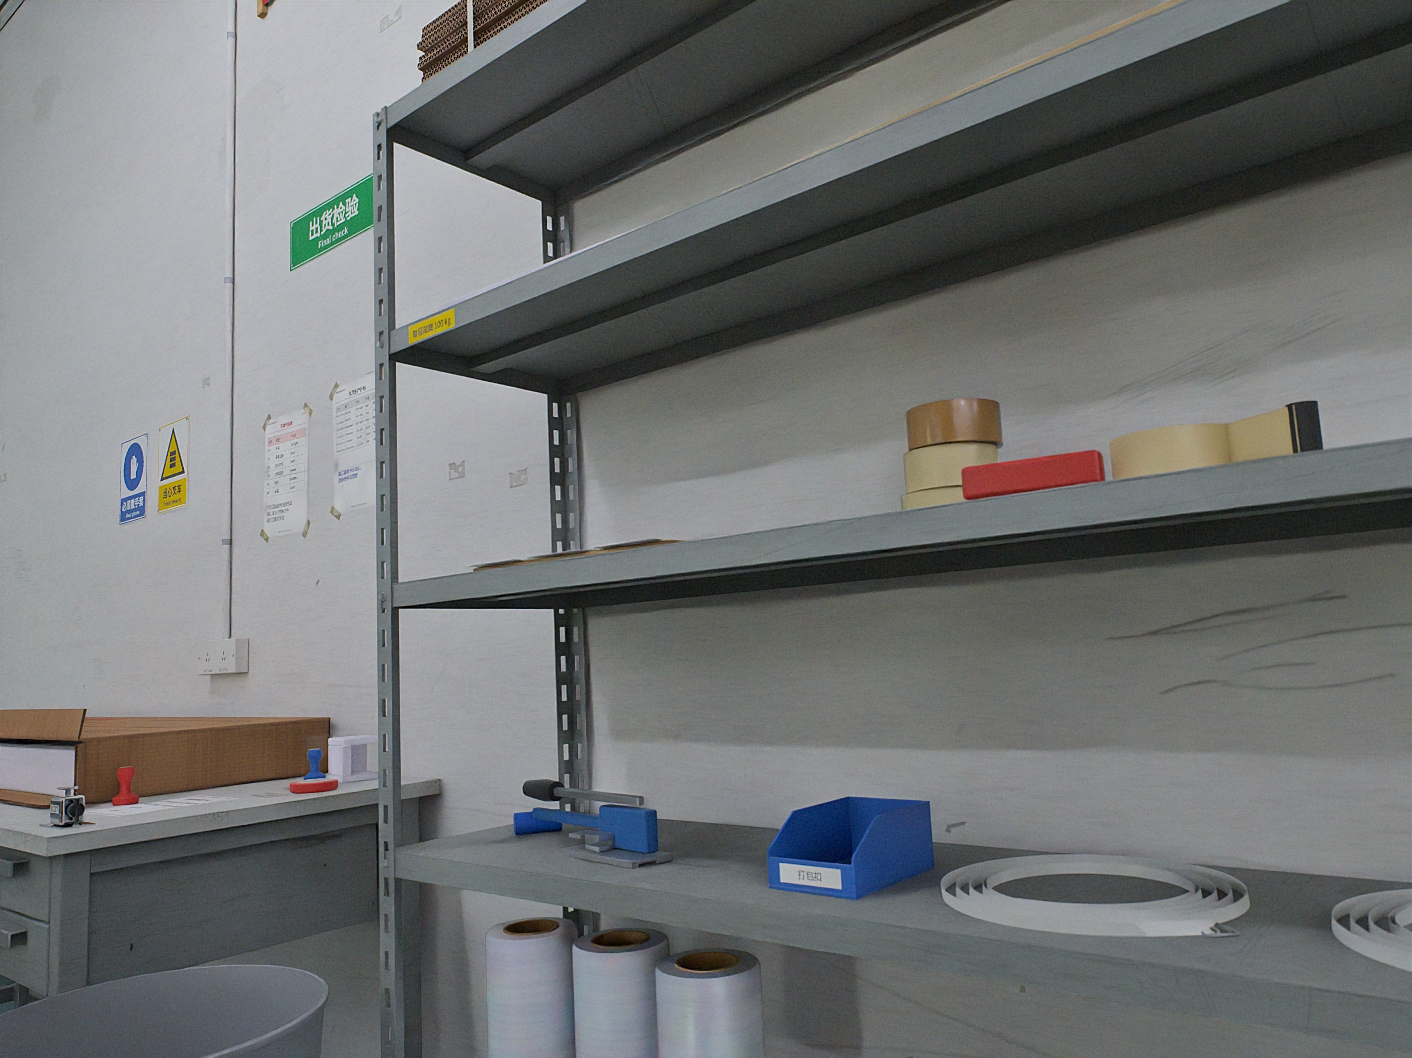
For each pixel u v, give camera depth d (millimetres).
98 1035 1481
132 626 3006
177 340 2935
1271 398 1116
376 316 1558
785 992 1468
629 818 1312
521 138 1657
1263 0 790
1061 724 1240
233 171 2761
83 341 3409
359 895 1913
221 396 2734
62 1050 1444
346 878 1898
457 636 2011
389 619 1484
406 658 2116
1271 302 1122
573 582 1245
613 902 1167
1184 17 827
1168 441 903
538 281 1324
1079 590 1236
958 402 1142
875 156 1007
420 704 2074
